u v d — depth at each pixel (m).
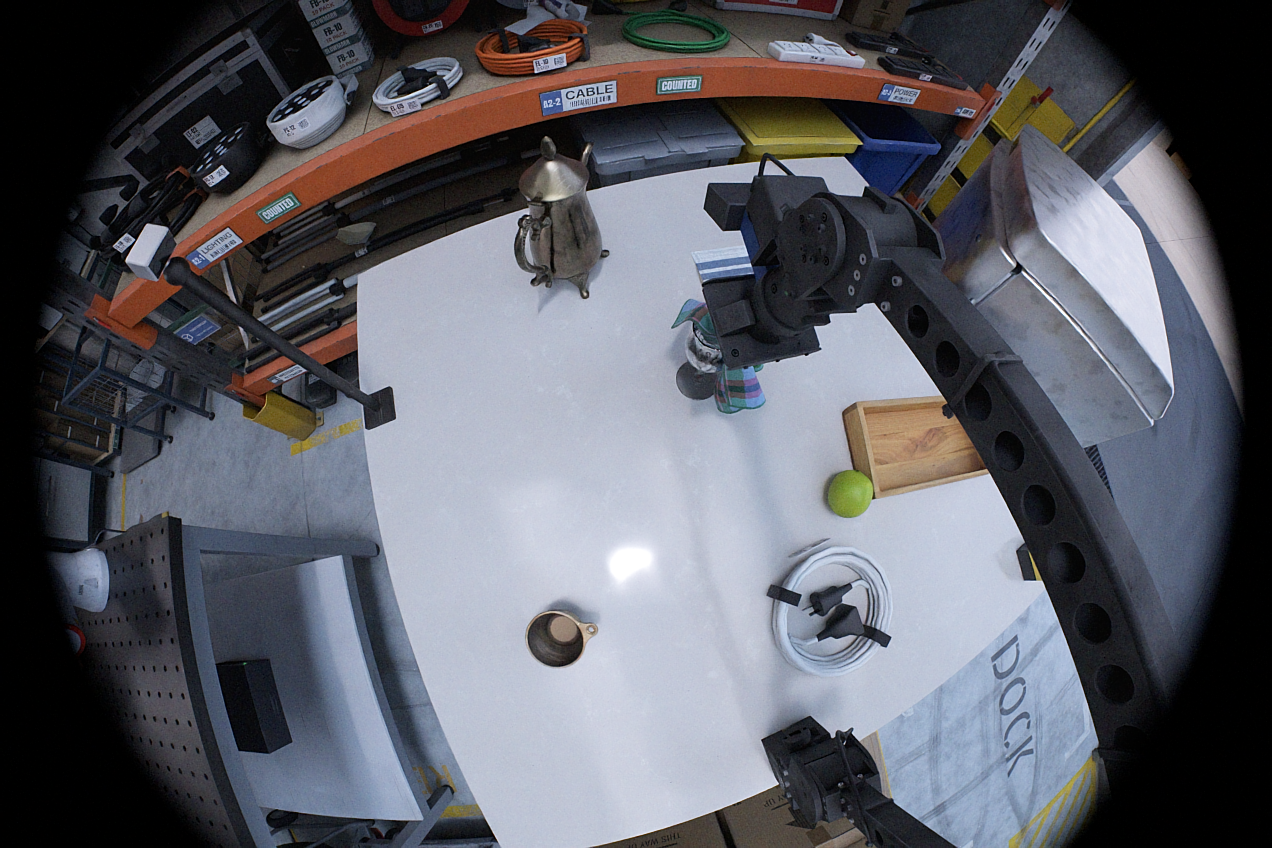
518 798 0.421
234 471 1.254
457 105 0.556
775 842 0.633
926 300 0.161
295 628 0.890
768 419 0.601
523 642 0.499
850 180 0.786
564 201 0.470
